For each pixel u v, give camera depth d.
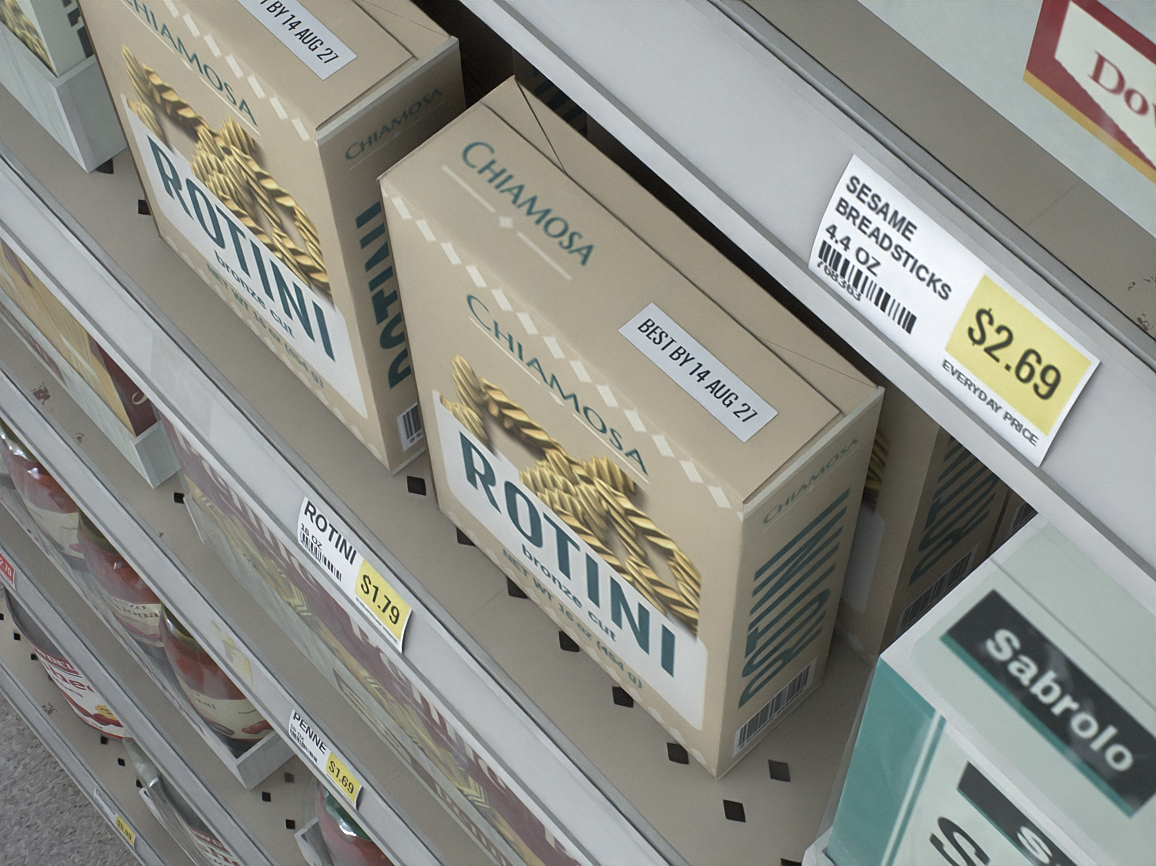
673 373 0.495
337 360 0.657
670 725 0.645
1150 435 0.341
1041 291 0.341
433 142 0.528
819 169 0.370
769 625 0.562
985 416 0.366
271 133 0.561
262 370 0.718
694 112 0.388
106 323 0.763
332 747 1.056
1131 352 0.335
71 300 0.774
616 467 0.528
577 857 0.673
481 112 0.532
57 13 0.696
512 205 0.519
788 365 0.496
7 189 0.776
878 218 0.362
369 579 0.695
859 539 0.606
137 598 1.308
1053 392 0.350
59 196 0.754
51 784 1.876
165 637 1.263
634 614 0.596
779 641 0.582
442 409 0.612
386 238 0.589
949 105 0.357
